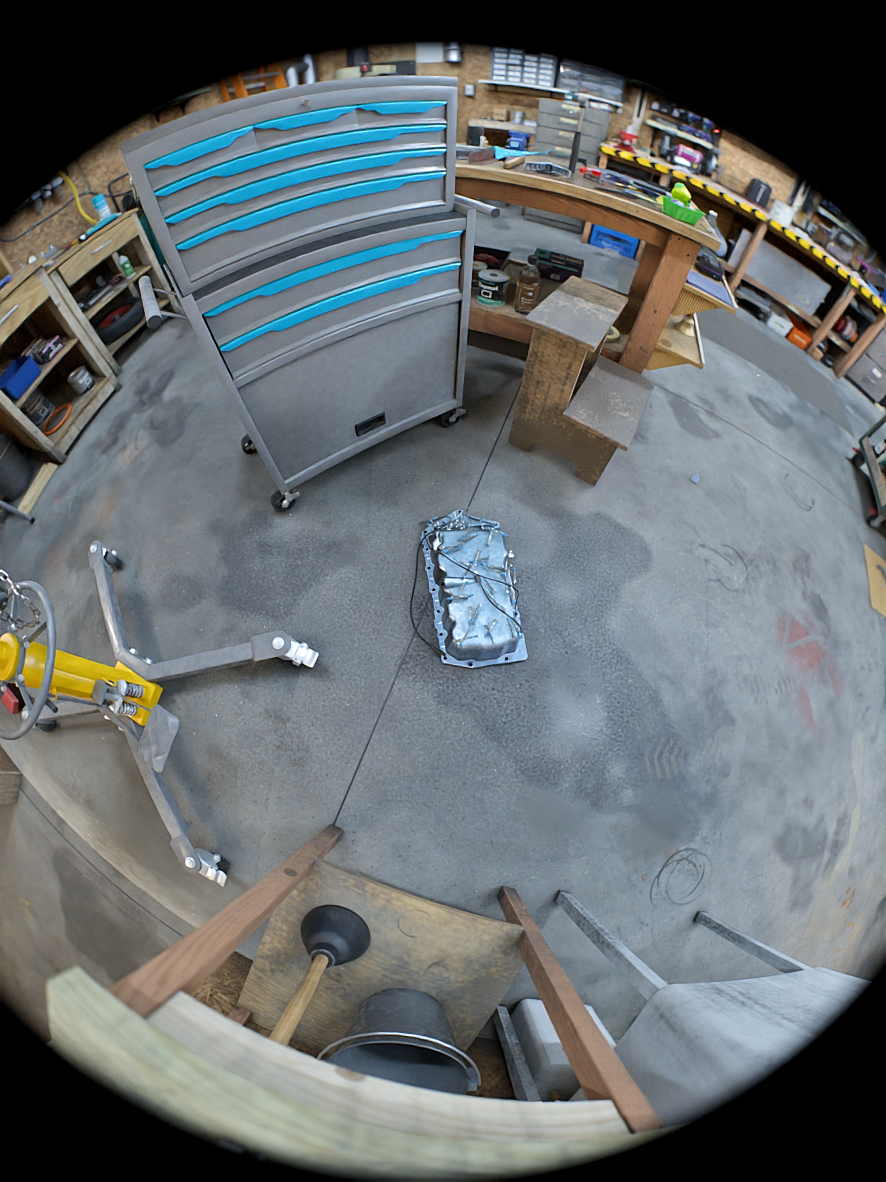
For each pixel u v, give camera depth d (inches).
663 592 42.69
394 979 22.43
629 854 34.21
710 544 44.64
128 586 43.59
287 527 45.38
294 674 40.38
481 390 51.77
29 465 50.24
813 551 44.71
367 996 21.81
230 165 11.66
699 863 33.15
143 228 42.73
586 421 37.99
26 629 41.96
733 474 48.35
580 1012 12.70
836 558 44.46
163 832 34.84
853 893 27.36
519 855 34.80
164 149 7.98
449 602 37.67
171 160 9.05
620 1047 11.96
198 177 11.33
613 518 45.50
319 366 31.04
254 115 8.65
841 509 47.62
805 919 27.92
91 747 37.37
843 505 47.95
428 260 25.60
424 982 22.34
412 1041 14.57
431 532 42.95
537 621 41.82
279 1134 2.96
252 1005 20.85
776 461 49.85
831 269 37.53
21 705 36.20
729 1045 6.42
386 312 28.93
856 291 36.77
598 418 38.19
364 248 21.70
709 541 44.77
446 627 40.12
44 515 48.06
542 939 22.35
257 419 32.33
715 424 51.47
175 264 16.52
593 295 32.00
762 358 60.10
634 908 32.14
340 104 10.04
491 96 44.12
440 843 35.36
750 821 34.08
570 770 37.25
